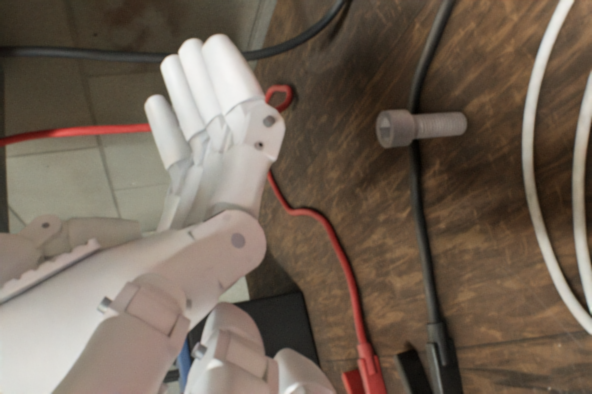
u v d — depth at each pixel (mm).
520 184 222
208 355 92
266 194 671
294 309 555
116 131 408
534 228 216
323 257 489
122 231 189
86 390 58
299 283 578
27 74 547
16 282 97
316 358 542
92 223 186
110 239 188
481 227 253
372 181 367
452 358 285
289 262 607
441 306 298
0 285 158
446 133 251
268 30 566
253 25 566
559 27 185
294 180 545
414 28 286
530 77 206
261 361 97
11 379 89
